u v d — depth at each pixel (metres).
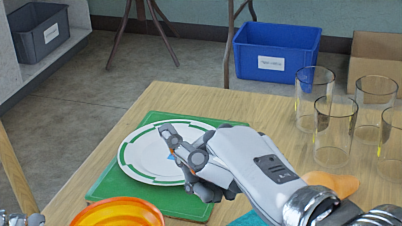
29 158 2.298
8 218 0.637
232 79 2.817
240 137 0.567
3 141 1.144
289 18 3.012
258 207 0.520
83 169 0.974
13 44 2.551
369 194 0.881
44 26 2.836
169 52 2.936
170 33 3.308
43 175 2.193
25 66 2.814
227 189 0.555
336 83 2.731
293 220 0.492
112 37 3.356
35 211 1.235
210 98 1.169
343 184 0.840
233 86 2.753
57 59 2.986
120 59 3.083
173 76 2.876
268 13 3.038
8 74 2.544
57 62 2.990
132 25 3.368
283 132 1.045
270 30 2.905
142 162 0.965
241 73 2.793
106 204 0.819
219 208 0.869
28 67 2.803
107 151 1.018
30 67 2.801
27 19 3.076
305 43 2.874
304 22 2.995
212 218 0.850
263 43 2.953
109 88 2.795
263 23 2.900
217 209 0.867
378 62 2.508
